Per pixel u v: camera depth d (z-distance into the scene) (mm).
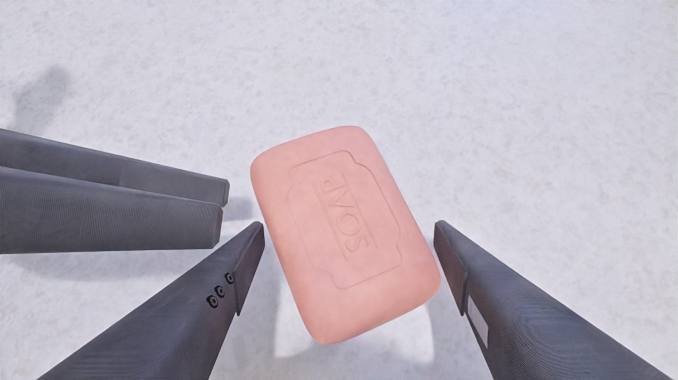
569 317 103
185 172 188
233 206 247
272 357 213
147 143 269
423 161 250
